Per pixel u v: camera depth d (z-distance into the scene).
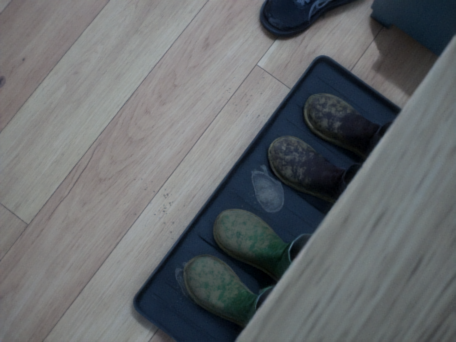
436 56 2.370
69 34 2.329
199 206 2.255
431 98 0.435
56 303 2.188
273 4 2.313
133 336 2.182
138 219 2.240
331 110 2.261
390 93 2.342
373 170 0.427
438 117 0.434
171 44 2.337
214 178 2.271
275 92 2.326
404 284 0.416
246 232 2.185
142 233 2.234
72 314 2.184
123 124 2.287
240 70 2.333
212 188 2.266
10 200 2.233
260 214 2.253
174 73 2.322
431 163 0.429
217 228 2.201
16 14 2.333
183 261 2.219
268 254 2.125
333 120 2.255
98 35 2.332
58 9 2.341
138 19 2.347
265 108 2.315
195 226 2.237
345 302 0.413
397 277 0.417
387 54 2.363
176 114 2.300
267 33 2.357
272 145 2.262
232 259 2.224
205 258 2.182
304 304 0.412
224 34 2.350
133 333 2.183
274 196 2.261
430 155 0.430
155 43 2.336
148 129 2.288
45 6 2.341
